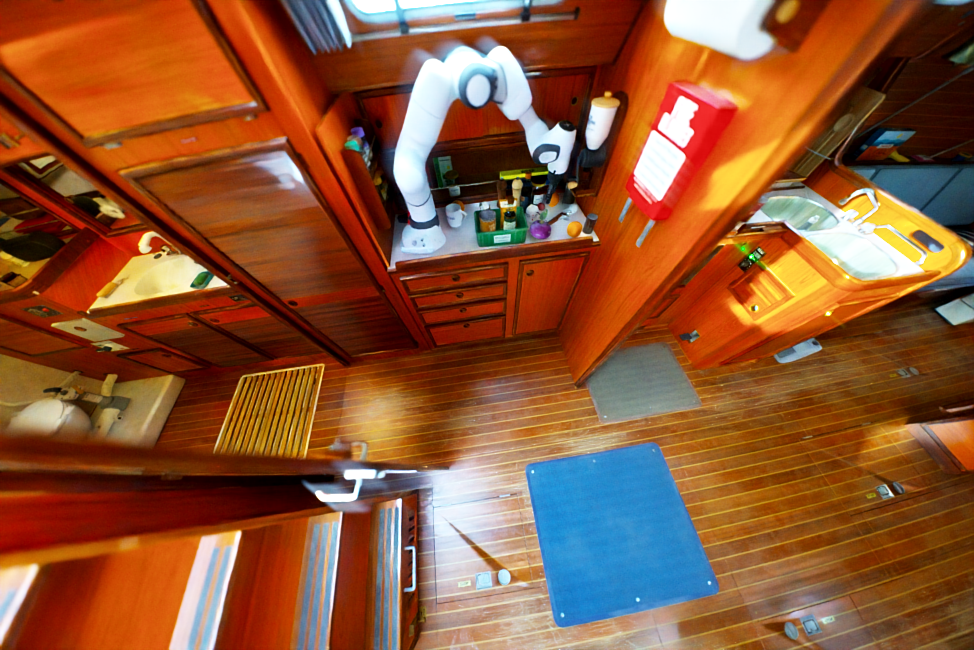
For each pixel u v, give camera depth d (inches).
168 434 63.69
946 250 34.00
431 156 41.64
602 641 41.12
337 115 29.28
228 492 33.65
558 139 35.50
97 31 16.36
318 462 15.22
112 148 22.82
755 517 48.71
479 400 64.79
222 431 63.73
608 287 42.64
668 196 25.30
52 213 41.55
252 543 27.69
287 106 22.89
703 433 57.69
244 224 31.96
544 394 64.74
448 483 55.27
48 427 46.16
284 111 23.17
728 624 40.99
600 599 43.92
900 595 40.56
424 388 67.25
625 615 42.67
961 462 47.08
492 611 43.98
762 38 14.57
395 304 51.74
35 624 14.83
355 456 59.09
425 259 40.58
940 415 55.80
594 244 42.74
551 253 44.27
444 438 60.32
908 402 57.98
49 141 20.61
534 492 53.43
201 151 24.62
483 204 45.93
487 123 39.88
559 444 58.31
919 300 68.25
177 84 19.81
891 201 38.47
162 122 21.54
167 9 16.34
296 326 52.12
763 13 13.56
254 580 26.71
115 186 25.43
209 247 33.37
